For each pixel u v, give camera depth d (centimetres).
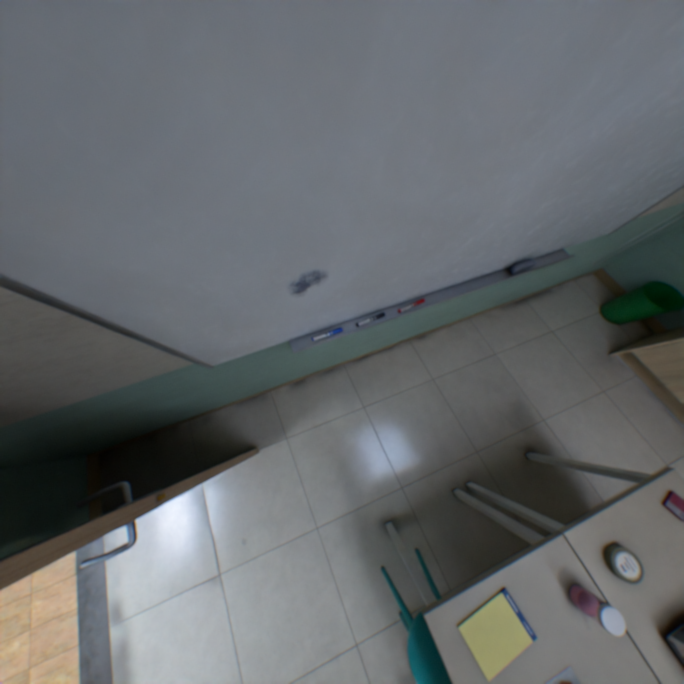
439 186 44.1
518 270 102.8
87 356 54.6
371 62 24.3
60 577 131.8
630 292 188.3
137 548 137.5
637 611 78.2
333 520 145.3
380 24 22.0
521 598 78.6
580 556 83.4
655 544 85.3
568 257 108.7
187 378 90.5
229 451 158.2
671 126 53.6
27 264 30.1
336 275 59.5
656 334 195.2
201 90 21.7
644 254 190.3
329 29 21.2
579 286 218.4
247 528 142.5
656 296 188.4
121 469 152.5
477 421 169.9
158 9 17.2
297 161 30.6
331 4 19.9
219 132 25.0
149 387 84.9
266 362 108.5
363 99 27.0
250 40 20.1
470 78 29.1
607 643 75.1
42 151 21.6
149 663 120.2
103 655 120.8
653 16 30.3
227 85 22.0
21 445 91.2
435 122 32.6
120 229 30.3
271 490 150.3
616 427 170.9
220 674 119.4
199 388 107.4
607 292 216.7
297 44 21.3
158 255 35.8
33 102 18.9
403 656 123.6
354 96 26.4
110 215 28.4
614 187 71.5
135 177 25.9
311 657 122.5
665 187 87.0
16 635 122.7
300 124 27.0
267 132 26.5
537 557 82.9
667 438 169.0
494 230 68.5
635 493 91.3
